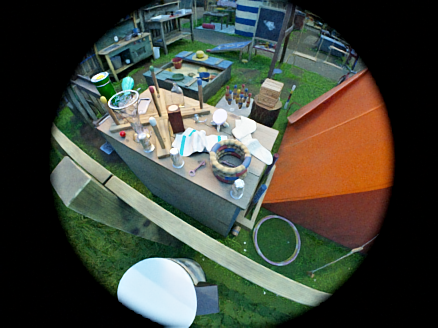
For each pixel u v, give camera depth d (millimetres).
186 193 752
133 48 2559
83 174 276
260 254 1188
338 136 1104
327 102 1539
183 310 499
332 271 1126
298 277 1116
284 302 1012
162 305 501
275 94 1619
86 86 1329
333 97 1493
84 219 1241
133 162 832
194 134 629
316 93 2652
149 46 2842
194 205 874
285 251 1233
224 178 540
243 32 4185
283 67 3146
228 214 667
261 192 651
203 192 603
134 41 2500
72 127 1961
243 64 3140
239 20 3976
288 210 1245
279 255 1215
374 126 851
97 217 321
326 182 927
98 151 1735
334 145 1083
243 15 3811
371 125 880
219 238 1250
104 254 1087
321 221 1124
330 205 929
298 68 3220
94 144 1794
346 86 1398
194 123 738
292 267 1161
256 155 637
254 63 3200
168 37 3433
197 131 706
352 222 935
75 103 1554
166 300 513
